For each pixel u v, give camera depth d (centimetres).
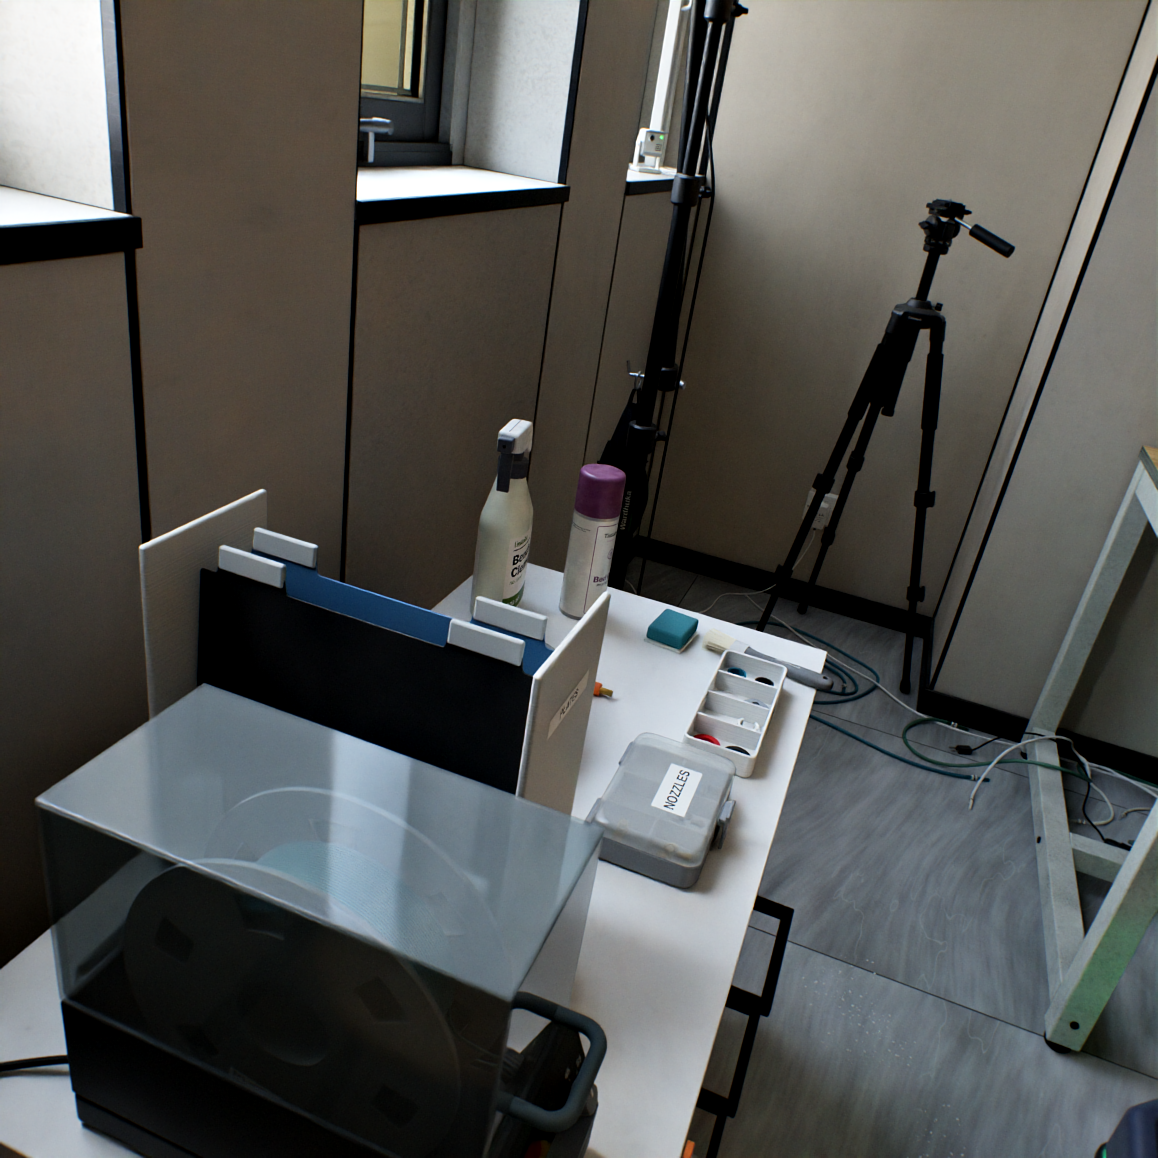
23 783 85.1
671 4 228.3
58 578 82.3
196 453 94.2
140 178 78.5
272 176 93.3
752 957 159.0
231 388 96.4
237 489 101.9
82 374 78.5
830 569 274.5
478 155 165.6
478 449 159.4
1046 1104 142.2
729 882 83.4
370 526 131.8
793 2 225.6
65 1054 61.1
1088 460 202.5
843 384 254.2
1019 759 207.3
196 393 91.8
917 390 248.5
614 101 173.1
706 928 78.3
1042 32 211.7
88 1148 56.2
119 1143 56.7
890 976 159.7
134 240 78.6
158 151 79.4
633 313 222.0
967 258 233.2
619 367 223.6
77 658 87.0
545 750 59.9
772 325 254.7
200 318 89.5
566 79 156.1
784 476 268.9
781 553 277.7
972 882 183.3
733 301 255.8
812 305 249.4
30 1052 60.8
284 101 91.9
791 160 238.3
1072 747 219.5
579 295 184.3
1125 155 180.6
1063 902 167.8
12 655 79.9
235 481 101.2
